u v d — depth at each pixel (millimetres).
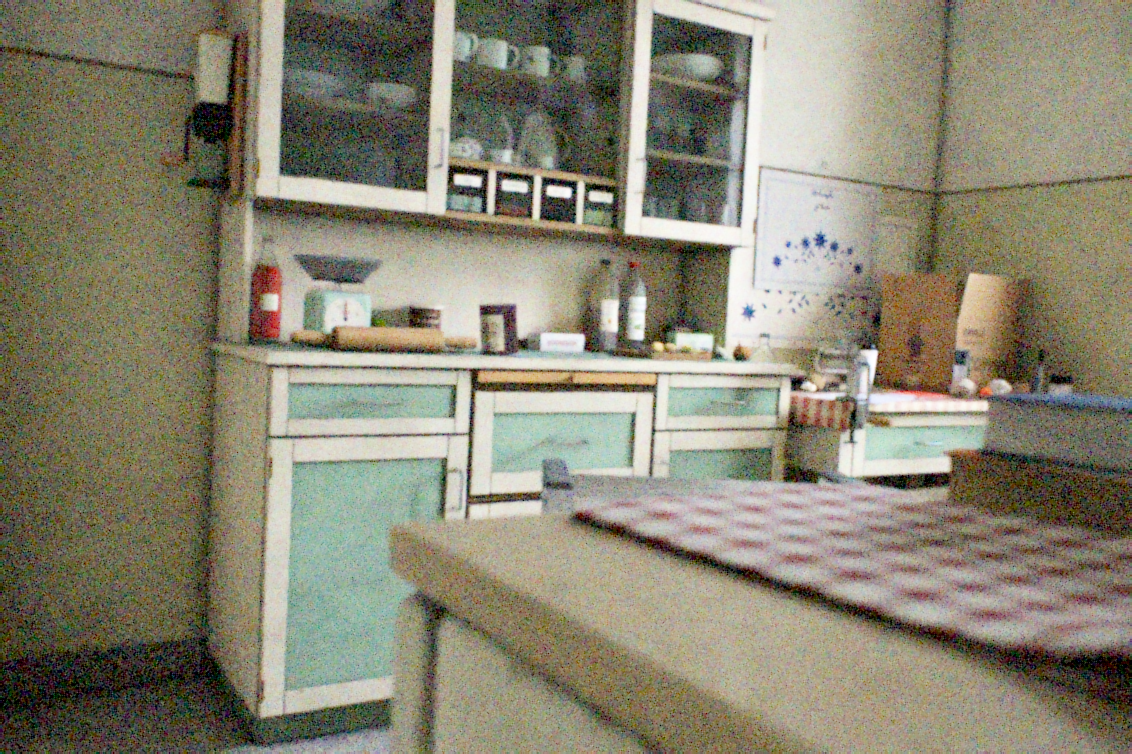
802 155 3532
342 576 2247
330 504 2221
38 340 2374
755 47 2959
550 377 2460
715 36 3157
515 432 2441
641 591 391
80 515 2448
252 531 2230
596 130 2889
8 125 2311
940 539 491
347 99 2687
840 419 2765
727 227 2956
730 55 3094
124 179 2442
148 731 2277
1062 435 584
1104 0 3333
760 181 3433
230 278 2445
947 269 3844
